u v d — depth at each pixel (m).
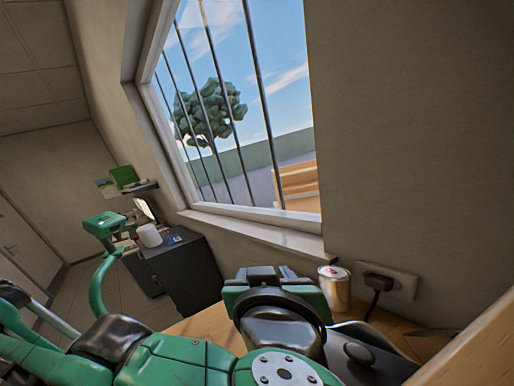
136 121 1.125
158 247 1.211
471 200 0.225
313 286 0.140
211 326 0.477
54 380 0.087
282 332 0.095
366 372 0.176
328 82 0.279
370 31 0.222
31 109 2.111
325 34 0.255
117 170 1.958
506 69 0.170
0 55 1.322
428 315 0.333
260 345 0.089
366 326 0.225
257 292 0.129
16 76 1.559
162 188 1.454
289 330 0.096
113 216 0.455
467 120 0.199
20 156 2.673
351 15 0.228
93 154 2.981
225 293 0.159
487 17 0.165
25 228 2.708
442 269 0.283
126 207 3.412
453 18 0.177
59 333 1.678
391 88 0.232
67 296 2.310
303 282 0.152
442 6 0.179
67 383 0.084
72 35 1.306
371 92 0.248
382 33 0.216
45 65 1.532
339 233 0.394
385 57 0.223
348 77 0.258
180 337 0.105
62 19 1.195
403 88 0.224
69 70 1.671
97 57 1.106
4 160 2.625
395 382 0.165
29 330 0.207
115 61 0.912
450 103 0.203
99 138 2.945
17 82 1.631
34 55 1.405
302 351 0.081
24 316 1.768
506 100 0.177
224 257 1.088
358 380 0.172
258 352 0.081
